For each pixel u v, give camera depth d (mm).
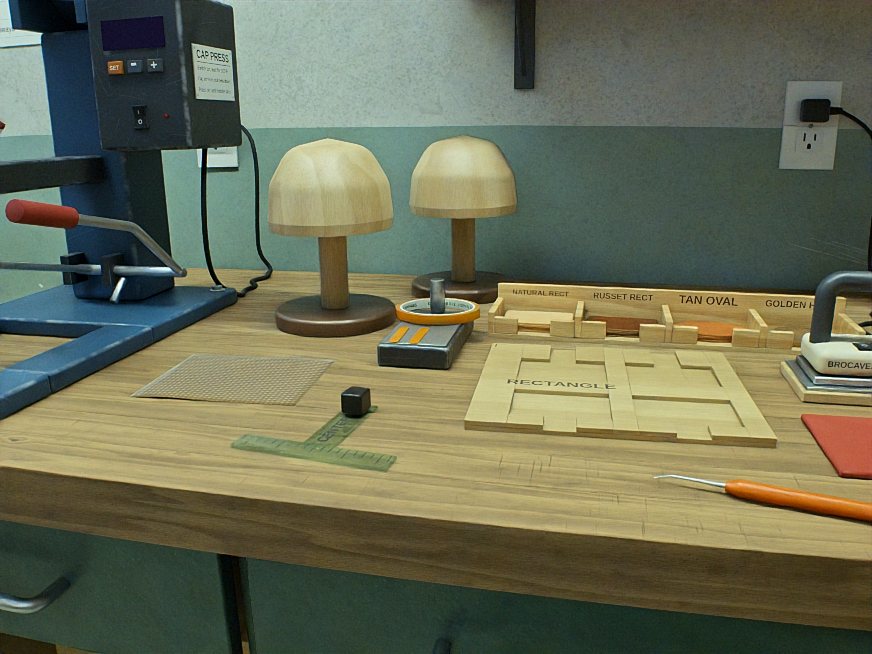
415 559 422
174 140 740
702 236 999
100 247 847
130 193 824
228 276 1098
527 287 810
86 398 600
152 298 873
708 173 974
